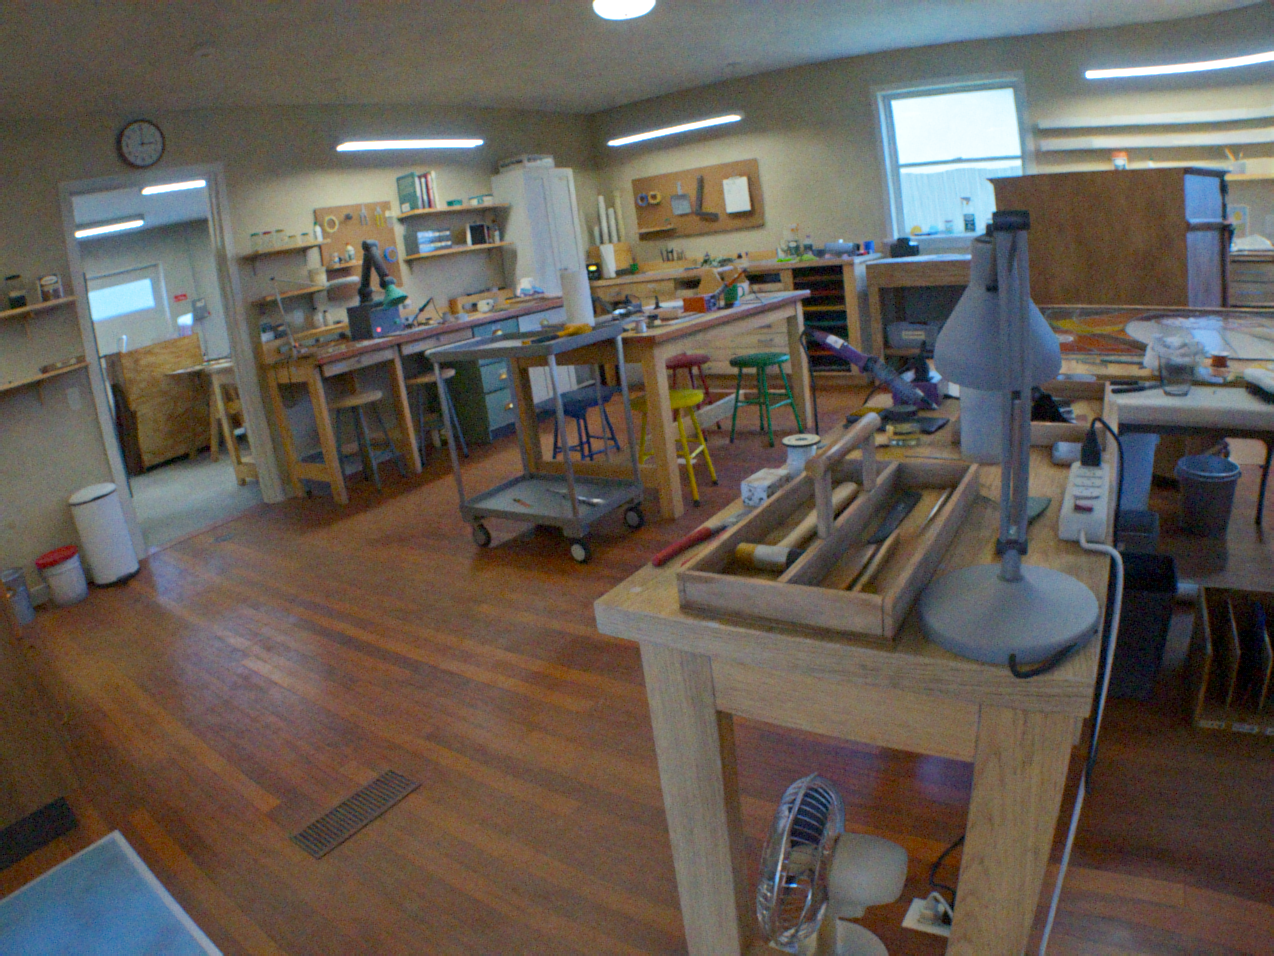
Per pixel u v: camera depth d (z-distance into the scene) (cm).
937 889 119.6
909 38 462.9
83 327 329.1
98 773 176.0
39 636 274.7
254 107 398.4
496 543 324.9
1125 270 262.7
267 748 188.8
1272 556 203.1
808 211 579.3
